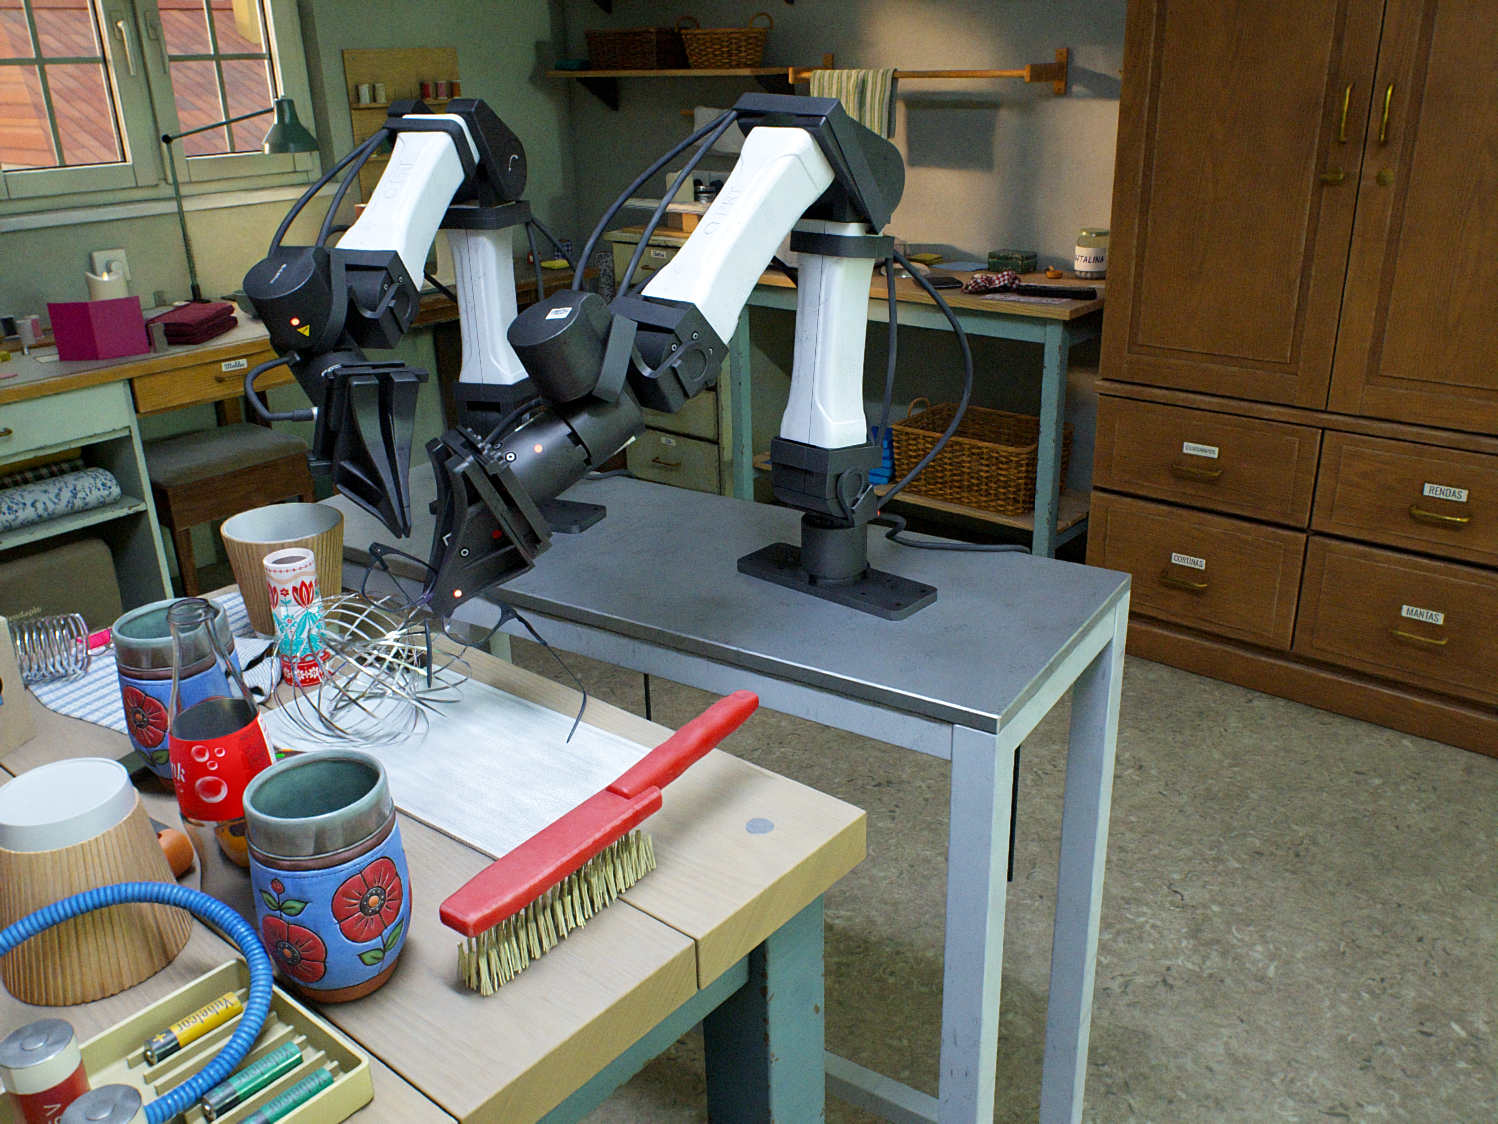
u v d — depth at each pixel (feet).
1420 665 8.586
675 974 2.472
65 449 9.104
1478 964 6.606
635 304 3.200
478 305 4.268
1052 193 11.050
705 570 4.159
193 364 9.566
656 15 13.259
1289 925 6.932
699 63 12.384
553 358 2.898
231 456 10.313
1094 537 9.898
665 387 3.093
